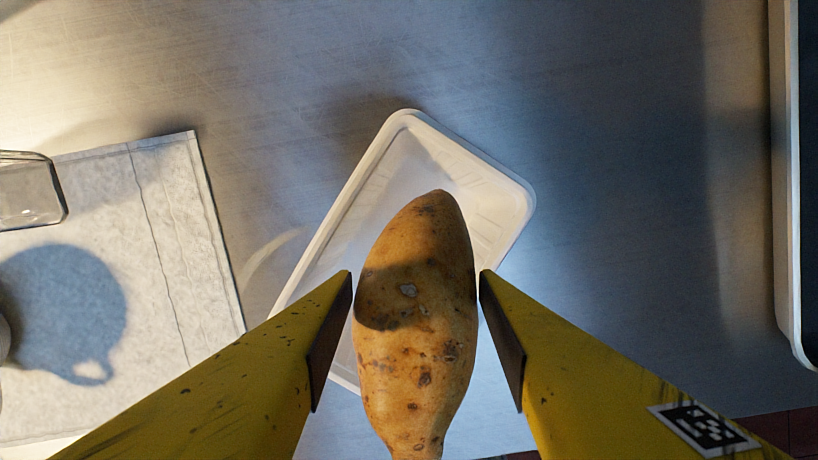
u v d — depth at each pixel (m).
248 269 0.319
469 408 0.341
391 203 0.311
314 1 0.287
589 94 0.299
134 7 0.287
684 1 0.289
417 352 0.127
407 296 0.131
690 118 0.302
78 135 0.301
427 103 0.299
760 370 0.337
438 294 0.131
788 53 0.264
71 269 0.316
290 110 0.299
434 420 0.127
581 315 0.328
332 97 0.298
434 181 0.308
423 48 0.293
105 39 0.290
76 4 0.286
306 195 0.310
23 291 0.319
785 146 0.284
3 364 0.329
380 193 0.307
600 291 0.324
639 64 0.296
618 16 0.290
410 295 0.132
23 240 0.312
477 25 0.291
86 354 0.328
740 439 0.063
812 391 0.340
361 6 0.288
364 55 0.293
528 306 0.116
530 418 0.087
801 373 0.337
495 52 0.294
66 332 0.325
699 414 0.069
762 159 0.308
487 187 0.259
